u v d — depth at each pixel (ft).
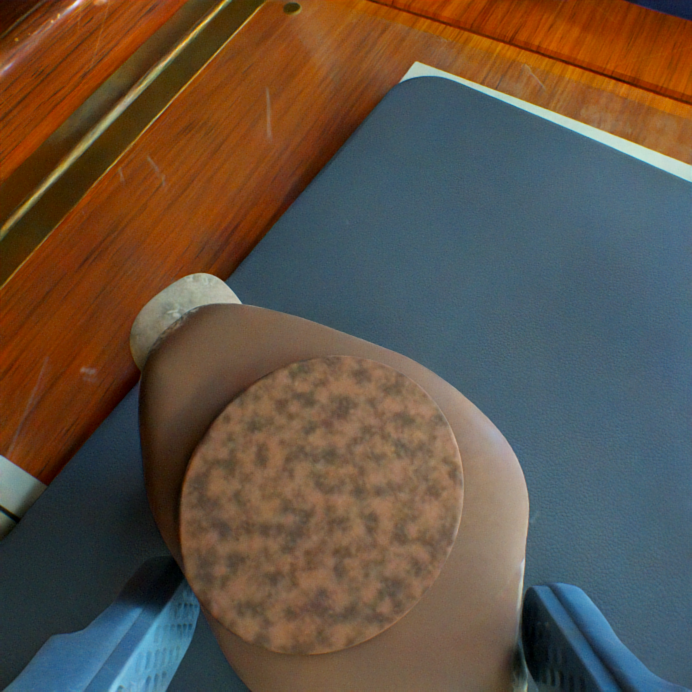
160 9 0.852
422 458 0.346
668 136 0.702
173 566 0.388
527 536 0.483
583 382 0.542
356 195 0.654
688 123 0.711
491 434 0.368
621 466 0.506
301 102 0.750
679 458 0.506
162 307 0.432
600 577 0.466
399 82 0.759
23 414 0.569
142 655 0.295
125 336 0.604
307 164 0.702
